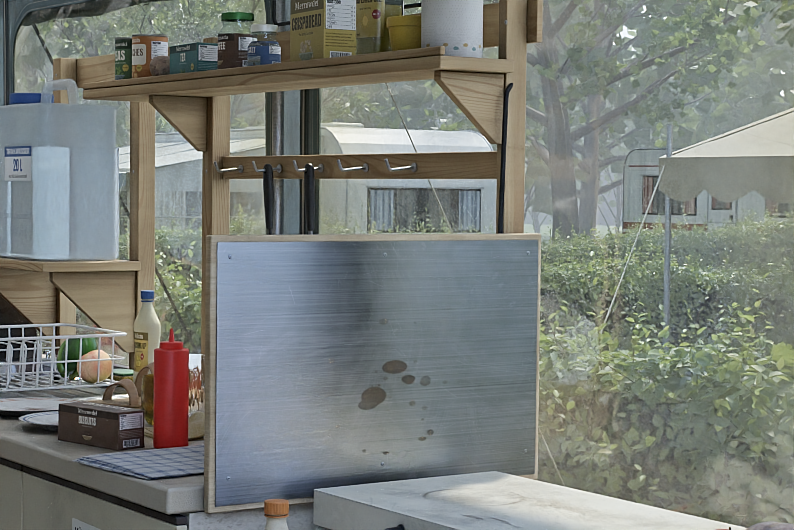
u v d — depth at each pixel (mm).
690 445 5554
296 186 3500
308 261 2526
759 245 22206
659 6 35972
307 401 2535
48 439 2900
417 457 2648
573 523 2262
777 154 6749
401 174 3046
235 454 2472
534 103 35458
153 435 2811
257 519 2520
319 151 3437
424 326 2645
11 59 4692
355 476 2587
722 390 5510
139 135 3839
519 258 2742
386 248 2601
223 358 2455
